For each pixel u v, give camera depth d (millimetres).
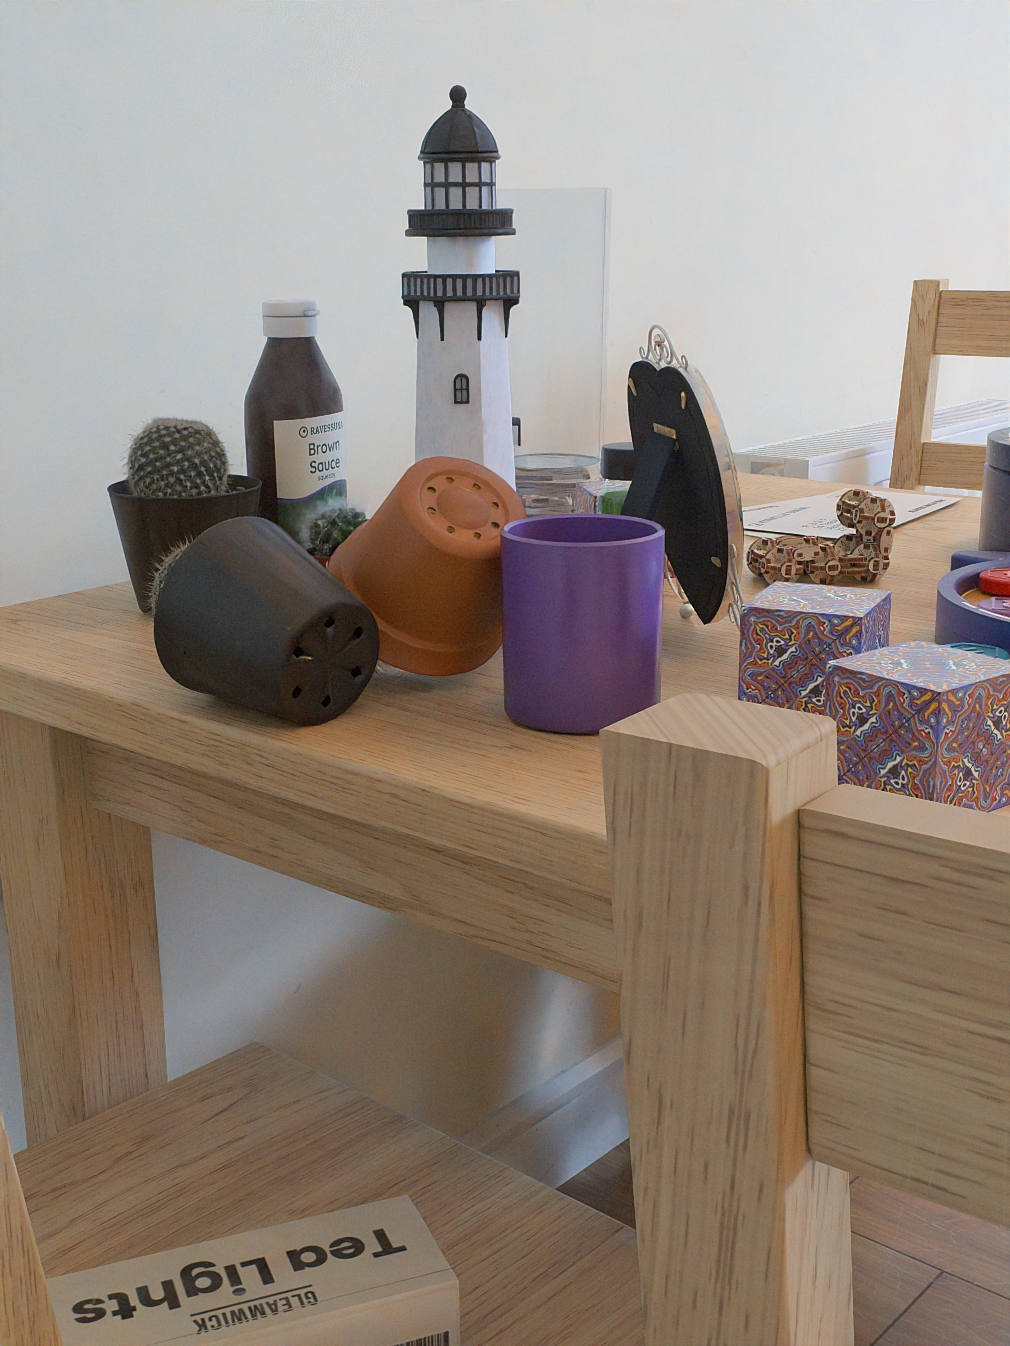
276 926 1403
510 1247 916
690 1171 285
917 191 2027
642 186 1613
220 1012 1370
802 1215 284
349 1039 1498
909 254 2039
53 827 1033
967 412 2056
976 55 2081
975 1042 251
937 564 1191
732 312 1768
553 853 706
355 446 1378
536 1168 1731
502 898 825
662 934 269
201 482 1050
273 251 1277
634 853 267
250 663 808
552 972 1721
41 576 1167
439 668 883
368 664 846
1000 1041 249
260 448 1119
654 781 259
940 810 253
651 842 264
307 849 916
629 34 1559
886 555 1132
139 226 1180
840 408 1976
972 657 718
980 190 2152
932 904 247
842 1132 273
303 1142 1021
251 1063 1116
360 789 778
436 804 746
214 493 1057
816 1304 295
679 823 259
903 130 1976
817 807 255
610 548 787
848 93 1869
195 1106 1063
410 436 1426
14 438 1132
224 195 1232
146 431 1057
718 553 938
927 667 703
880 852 249
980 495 2028
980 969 246
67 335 1150
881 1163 271
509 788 742
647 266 1640
